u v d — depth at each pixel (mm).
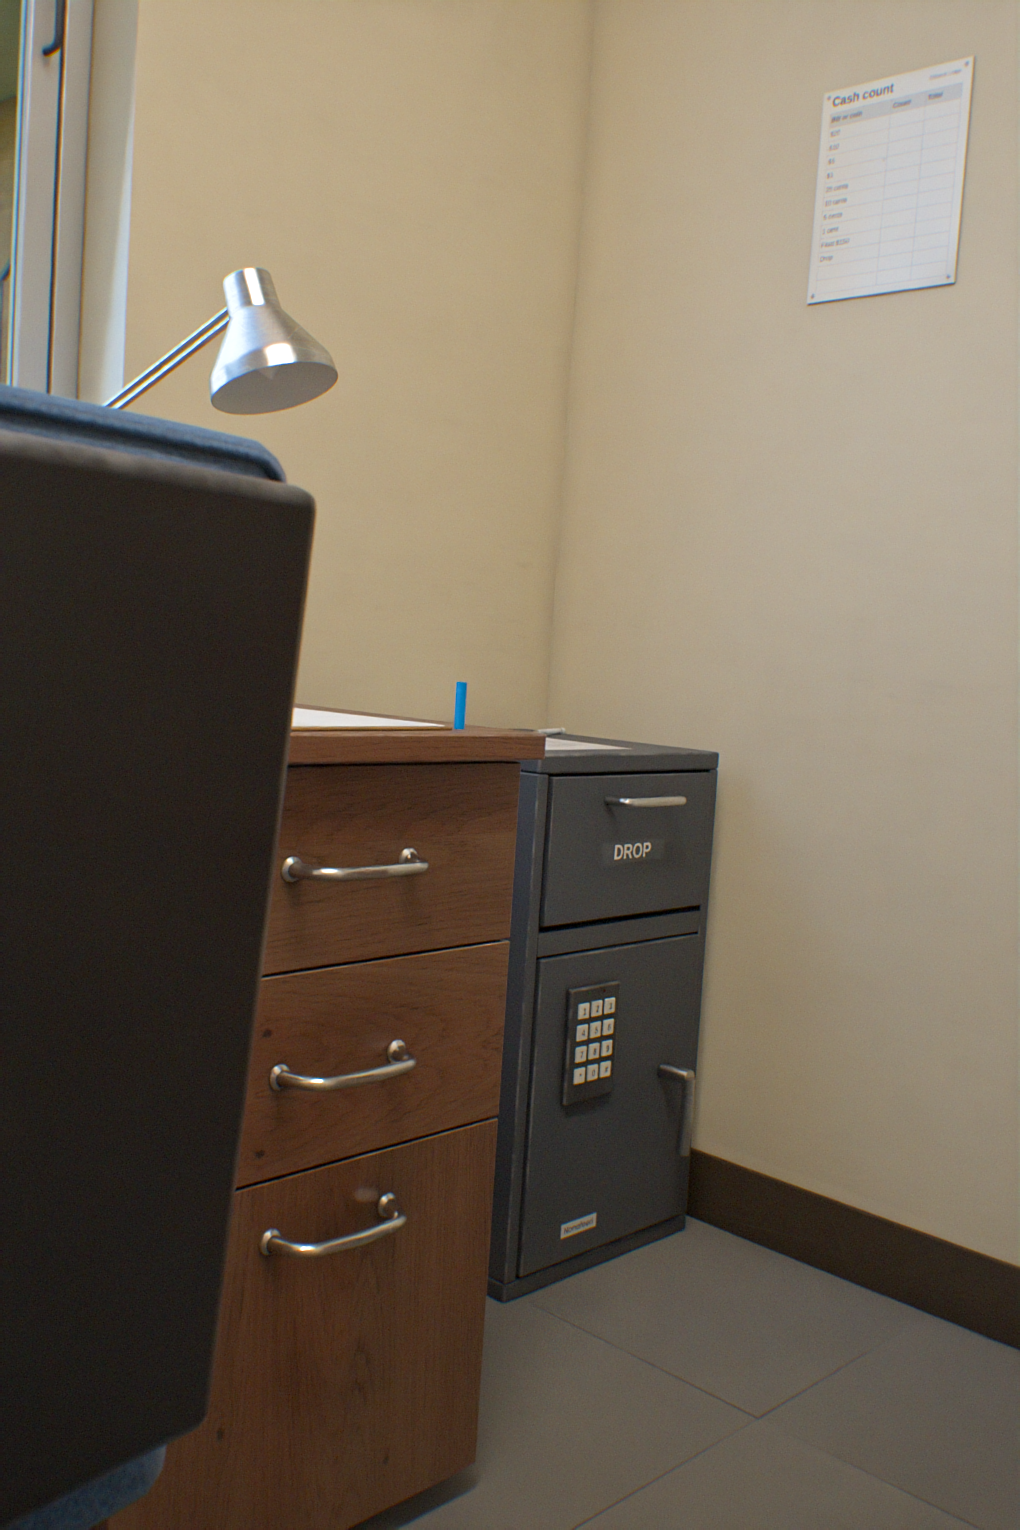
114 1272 552
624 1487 1423
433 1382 1336
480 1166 1355
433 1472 1348
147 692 513
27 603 467
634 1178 1960
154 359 1748
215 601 531
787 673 2001
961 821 1824
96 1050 524
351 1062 1225
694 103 2111
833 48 1950
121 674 502
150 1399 581
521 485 2227
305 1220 1205
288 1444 1215
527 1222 1806
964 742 1820
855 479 1927
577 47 2224
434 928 1281
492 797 1319
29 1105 505
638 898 1909
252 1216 1164
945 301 1838
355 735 1167
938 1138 1848
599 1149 1898
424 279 2046
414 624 2094
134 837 520
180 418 1782
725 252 2074
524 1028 1775
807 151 1979
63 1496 553
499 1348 1685
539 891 1771
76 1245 534
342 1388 1254
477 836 1309
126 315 1716
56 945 501
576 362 2272
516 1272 1812
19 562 462
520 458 2220
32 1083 504
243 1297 1165
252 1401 1182
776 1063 2017
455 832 1288
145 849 525
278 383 1560
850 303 1932
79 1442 553
